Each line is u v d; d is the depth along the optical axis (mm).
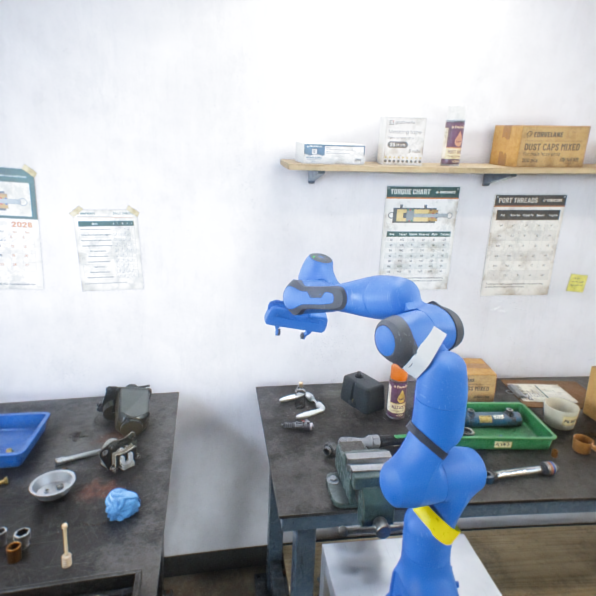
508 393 2265
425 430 1194
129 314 2096
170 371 2192
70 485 1555
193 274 2093
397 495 1198
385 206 2141
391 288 1263
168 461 1729
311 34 1921
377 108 2030
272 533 2304
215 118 1945
